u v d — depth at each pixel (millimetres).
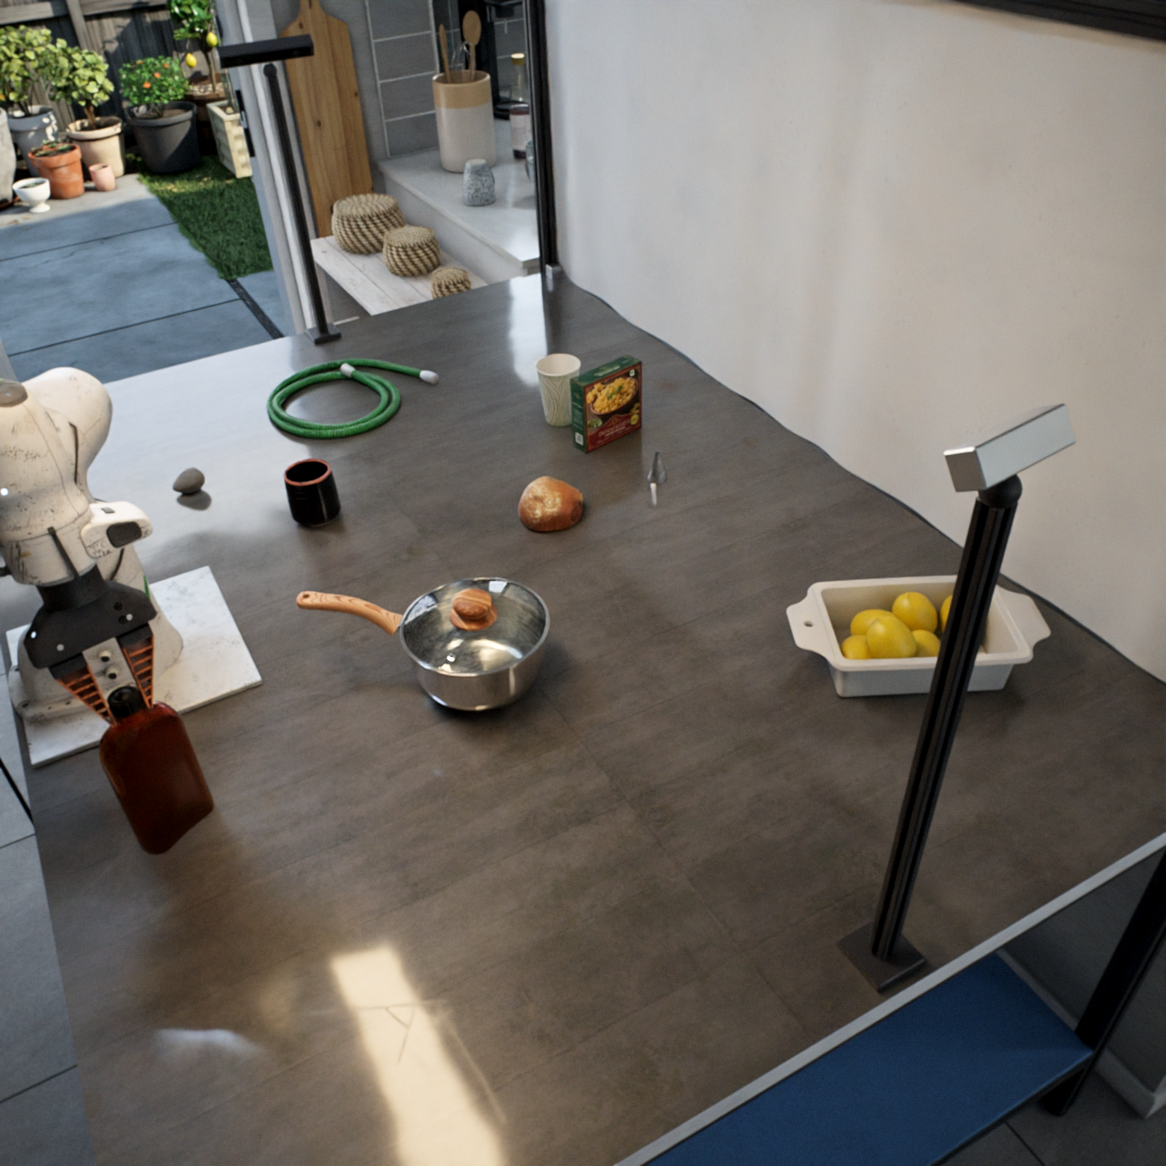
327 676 1405
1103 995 1537
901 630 1276
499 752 1283
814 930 1072
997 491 686
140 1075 989
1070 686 1322
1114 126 1132
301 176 3009
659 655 1404
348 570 1585
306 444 1882
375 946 1083
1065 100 1174
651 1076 964
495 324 2233
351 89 2929
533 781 1245
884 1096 1559
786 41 1535
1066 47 1152
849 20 1412
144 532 1019
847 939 1049
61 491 960
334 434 1884
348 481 1779
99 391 1288
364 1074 979
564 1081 964
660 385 1987
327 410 1976
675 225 1953
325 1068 985
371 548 1626
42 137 5948
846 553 1556
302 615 1508
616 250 2170
